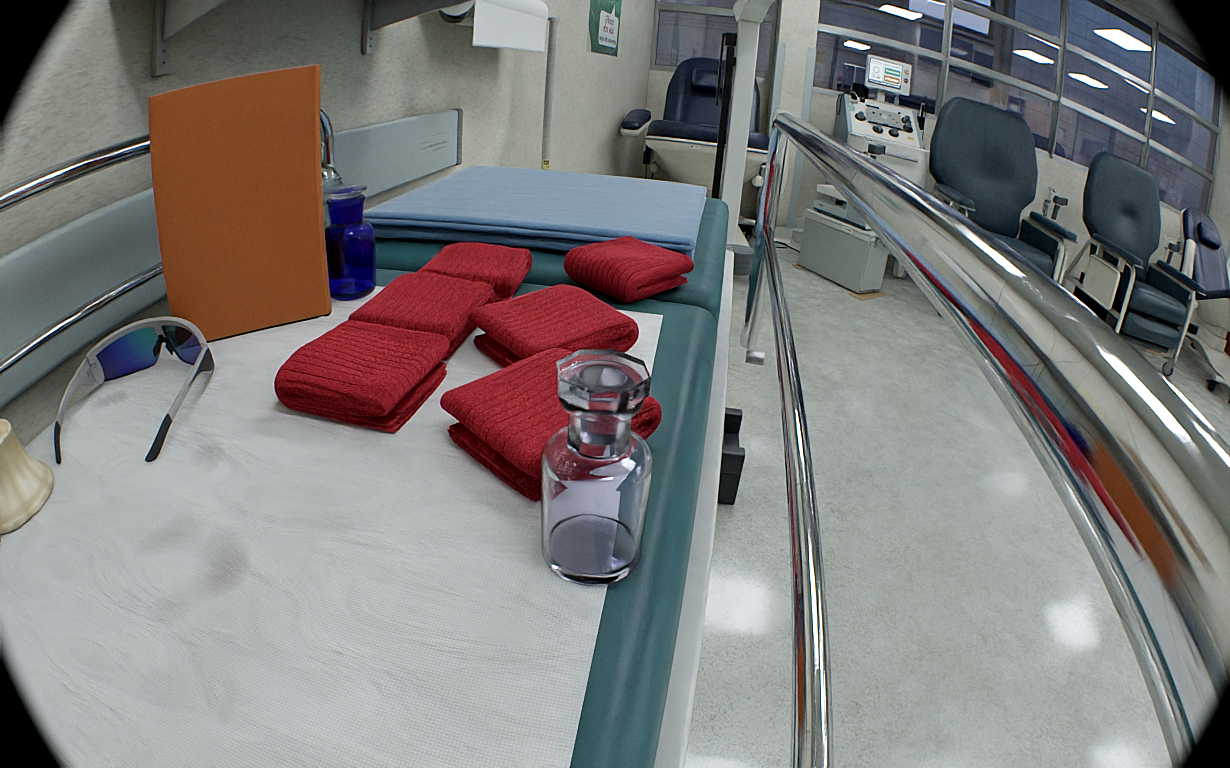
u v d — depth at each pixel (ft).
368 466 1.136
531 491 1.087
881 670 3.666
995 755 2.903
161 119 1.163
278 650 0.726
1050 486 5.653
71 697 0.515
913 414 6.892
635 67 11.697
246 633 0.738
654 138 8.867
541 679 0.760
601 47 8.574
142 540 0.842
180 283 1.409
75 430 1.072
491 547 0.978
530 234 2.357
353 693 0.691
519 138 6.007
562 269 2.245
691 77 11.733
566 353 1.334
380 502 1.047
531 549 0.984
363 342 1.359
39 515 0.801
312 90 1.399
